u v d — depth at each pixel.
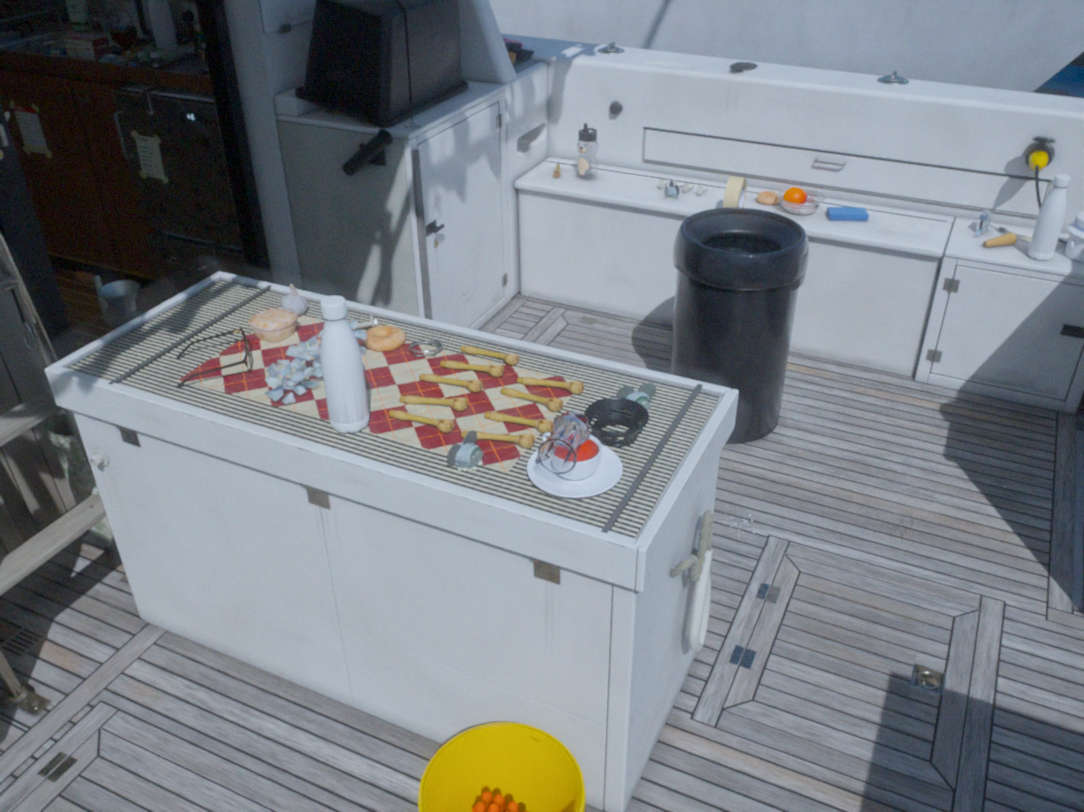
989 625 2.321
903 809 1.906
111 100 3.413
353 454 1.713
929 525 2.635
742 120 3.410
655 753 2.020
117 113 3.325
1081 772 1.975
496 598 1.724
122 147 3.380
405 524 1.732
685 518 1.783
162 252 3.622
